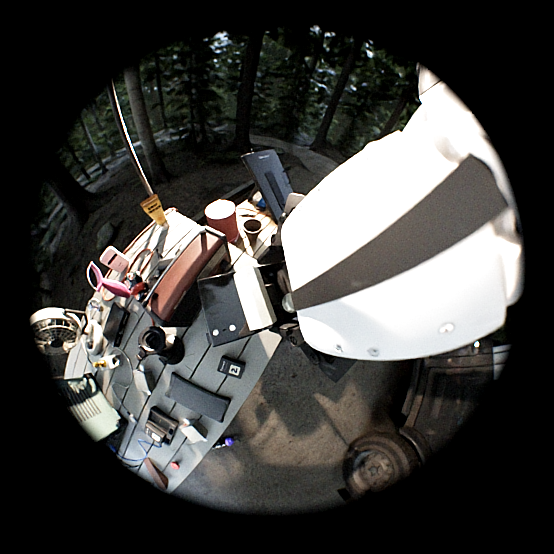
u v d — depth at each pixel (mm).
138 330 183
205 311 100
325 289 51
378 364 872
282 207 766
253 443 384
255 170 546
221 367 195
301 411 603
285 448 376
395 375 803
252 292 106
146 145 679
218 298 110
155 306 143
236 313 109
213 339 91
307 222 63
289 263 83
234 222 550
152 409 88
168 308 149
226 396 177
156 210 258
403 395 636
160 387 138
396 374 808
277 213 745
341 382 762
